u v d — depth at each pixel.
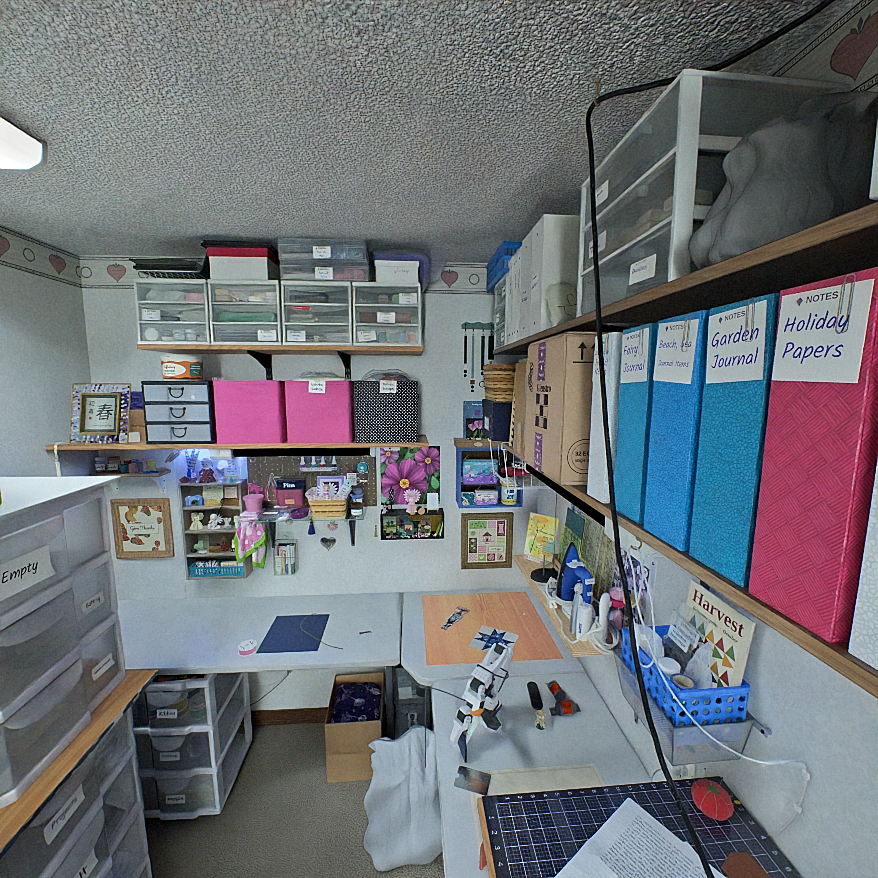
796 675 0.682
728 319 0.473
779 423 0.407
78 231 1.493
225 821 1.636
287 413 1.649
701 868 0.668
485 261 1.878
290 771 1.859
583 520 1.413
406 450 1.971
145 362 1.848
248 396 1.627
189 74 0.731
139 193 1.197
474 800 1.026
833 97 0.441
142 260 1.531
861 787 0.577
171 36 0.648
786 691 0.700
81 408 1.609
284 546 1.988
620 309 0.706
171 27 0.631
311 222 1.425
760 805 0.749
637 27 0.631
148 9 0.599
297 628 1.753
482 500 1.929
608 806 0.773
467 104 0.816
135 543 1.939
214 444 1.637
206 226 1.457
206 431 1.754
